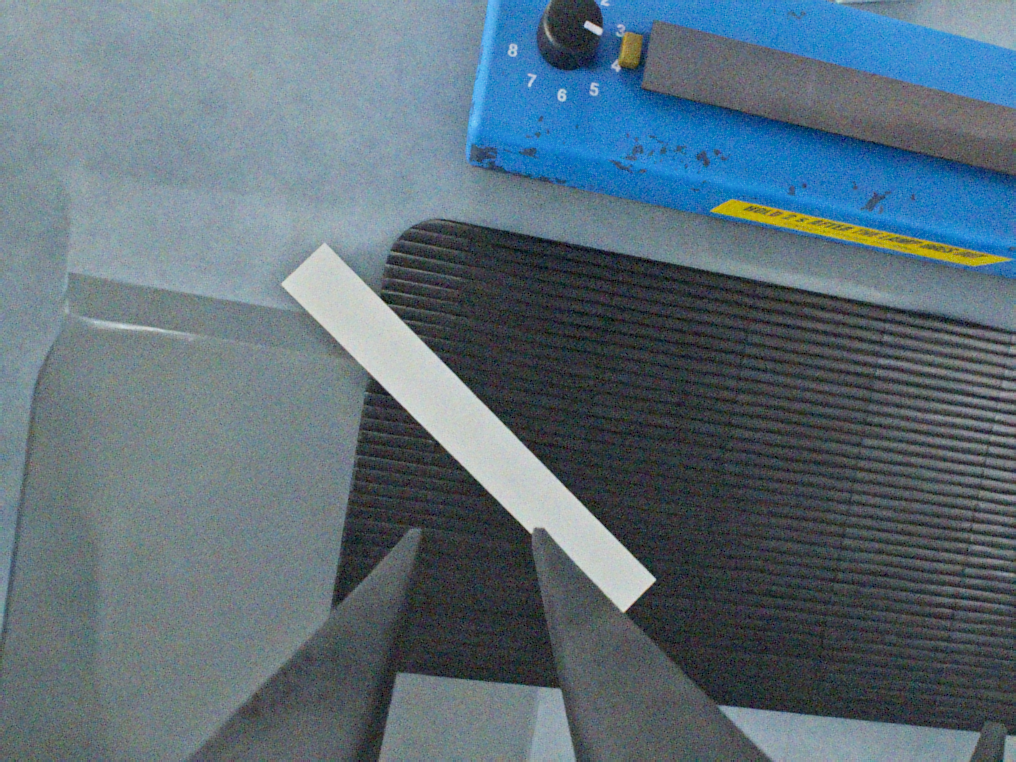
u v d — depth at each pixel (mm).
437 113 280
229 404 277
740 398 301
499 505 291
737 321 298
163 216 269
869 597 316
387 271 278
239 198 272
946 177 251
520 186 286
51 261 265
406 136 279
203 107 268
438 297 281
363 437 282
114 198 266
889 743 327
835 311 304
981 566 322
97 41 262
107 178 266
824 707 317
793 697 315
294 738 84
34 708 276
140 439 274
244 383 277
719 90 229
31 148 261
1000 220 255
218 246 273
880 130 237
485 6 279
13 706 275
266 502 282
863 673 319
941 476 316
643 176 247
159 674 281
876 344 308
